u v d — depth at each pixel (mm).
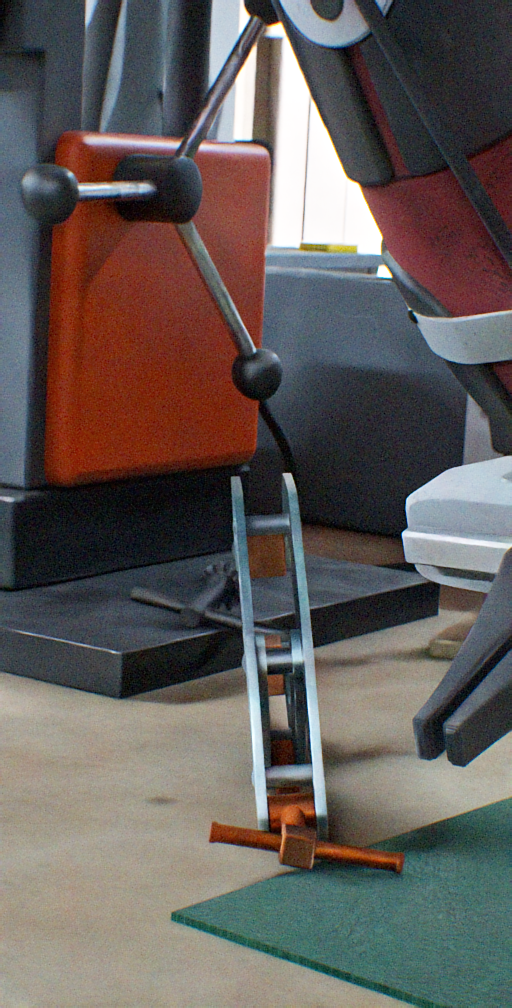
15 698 892
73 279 1014
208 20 1129
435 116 715
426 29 727
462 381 794
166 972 597
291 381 1373
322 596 1039
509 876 686
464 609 1128
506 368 773
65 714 870
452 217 758
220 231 1097
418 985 589
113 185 969
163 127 1139
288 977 598
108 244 1026
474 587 607
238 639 964
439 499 601
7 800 749
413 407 1322
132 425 1059
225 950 616
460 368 786
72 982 586
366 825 742
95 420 1036
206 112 1024
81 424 1027
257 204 1121
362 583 1078
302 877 675
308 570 1106
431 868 690
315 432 1366
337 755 830
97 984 585
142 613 978
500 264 765
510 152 760
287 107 17848
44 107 998
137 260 1046
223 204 1097
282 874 677
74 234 1010
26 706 880
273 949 613
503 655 532
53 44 997
